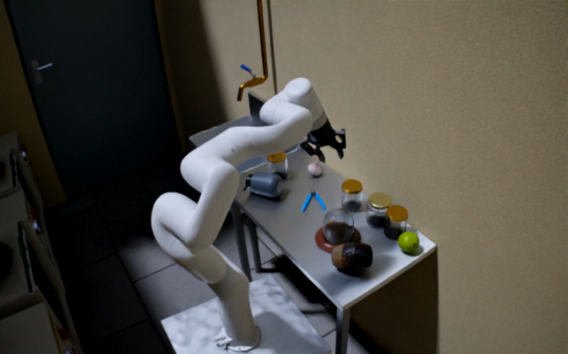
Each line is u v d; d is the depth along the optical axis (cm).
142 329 215.3
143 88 308.7
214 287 117.8
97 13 262.7
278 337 135.2
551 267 99.5
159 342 208.5
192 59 270.0
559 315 100.8
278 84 190.2
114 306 228.4
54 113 277.1
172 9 270.0
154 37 294.8
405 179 141.9
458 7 97.8
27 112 264.8
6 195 188.5
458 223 126.9
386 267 133.1
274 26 174.8
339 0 135.3
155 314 223.6
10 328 119.9
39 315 124.8
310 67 164.7
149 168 340.2
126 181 327.9
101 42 274.2
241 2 190.1
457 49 103.9
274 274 243.7
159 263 255.2
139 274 248.3
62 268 253.5
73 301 231.1
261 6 171.8
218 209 93.4
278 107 108.9
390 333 185.0
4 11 225.8
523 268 108.6
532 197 99.2
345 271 133.4
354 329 209.1
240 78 220.4
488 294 124.2
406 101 128.2
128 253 263.3
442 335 152.0
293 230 150.3
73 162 302.0
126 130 316.1
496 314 123.3
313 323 214.4
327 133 121.3
